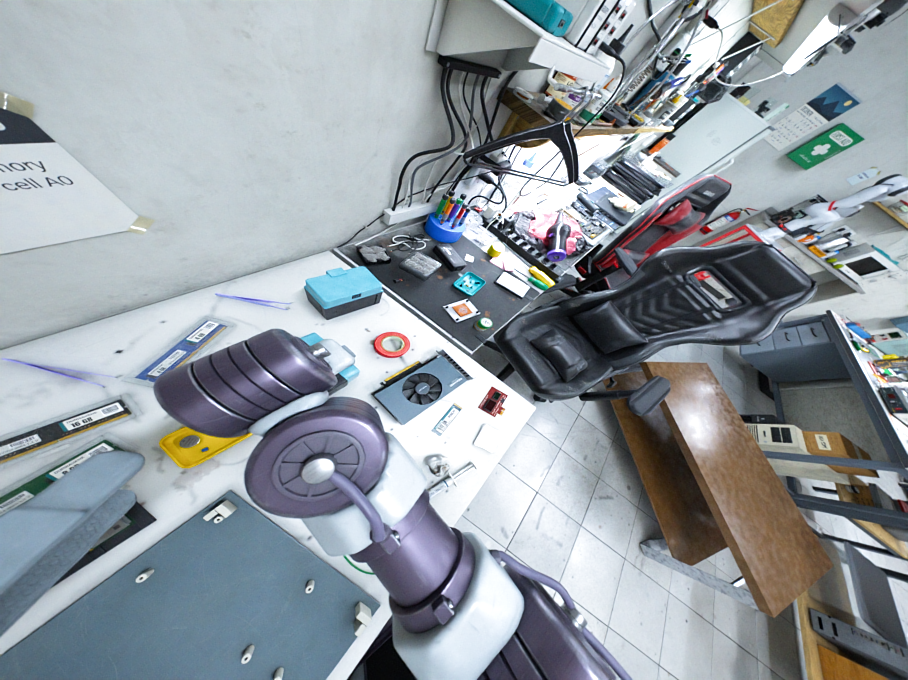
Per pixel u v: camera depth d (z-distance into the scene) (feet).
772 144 8.015
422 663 0.409
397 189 1.679
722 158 6.946
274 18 0.725
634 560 3.909
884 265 7.829
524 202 3.295
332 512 0.445
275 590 0.962
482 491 3.594
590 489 4.228
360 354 1.550
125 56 0.625
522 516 3.627
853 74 6.568
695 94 4.185
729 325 2.962
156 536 0.932
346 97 1.030
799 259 8.518
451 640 0.412
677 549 3.714
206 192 1.005
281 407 0.493
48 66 0.573
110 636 0.795
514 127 1.919
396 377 1.550
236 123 0.877
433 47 1.067
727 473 3.638
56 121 0.643
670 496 4.141
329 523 0.436
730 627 3.946
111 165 0.772
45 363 1.045
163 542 0.921
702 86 3.845
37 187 0.713
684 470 4.540
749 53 3.946
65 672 0.742
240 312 1.417
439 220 2.229
